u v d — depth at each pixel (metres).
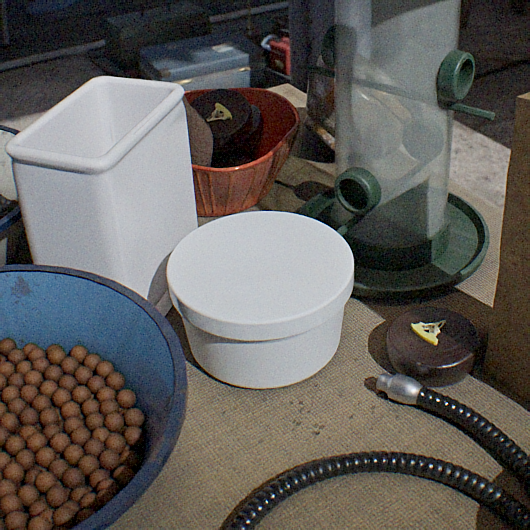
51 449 0.363
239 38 2.865
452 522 0.369
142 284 0.490
